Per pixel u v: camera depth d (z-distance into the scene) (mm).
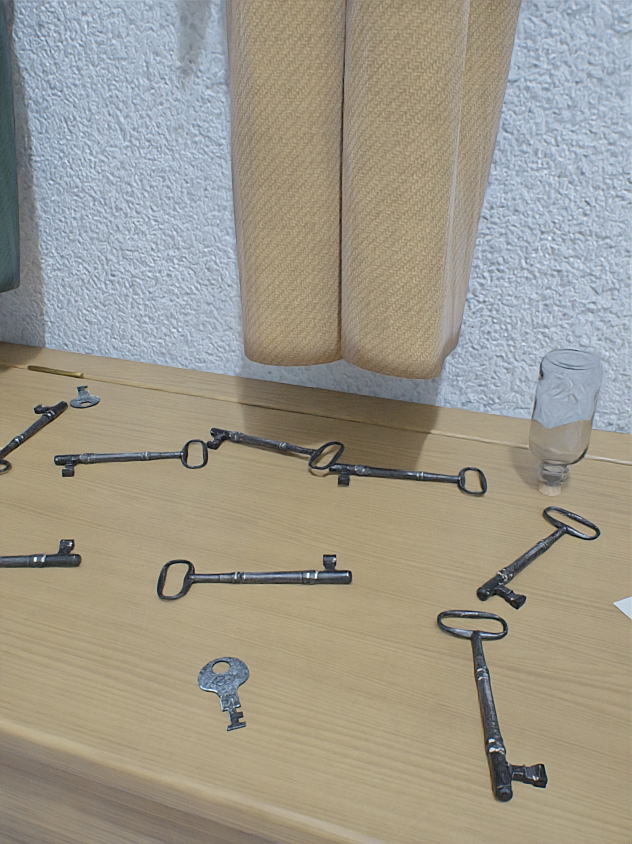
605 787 315
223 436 577
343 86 431
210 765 324
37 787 410
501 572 428
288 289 470
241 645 387
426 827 299
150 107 619
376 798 310
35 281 740
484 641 390
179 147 626
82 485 525
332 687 362
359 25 386
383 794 311
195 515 492
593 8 488
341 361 667
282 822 304
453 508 500
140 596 421
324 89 423
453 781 317
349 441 582
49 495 513
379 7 375
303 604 415
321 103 425
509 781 309
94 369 707
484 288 594
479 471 536
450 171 404
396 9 372
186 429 599
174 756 328
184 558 452
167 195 650
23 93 651
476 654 375
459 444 578
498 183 555
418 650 384
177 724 343
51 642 389
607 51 496
